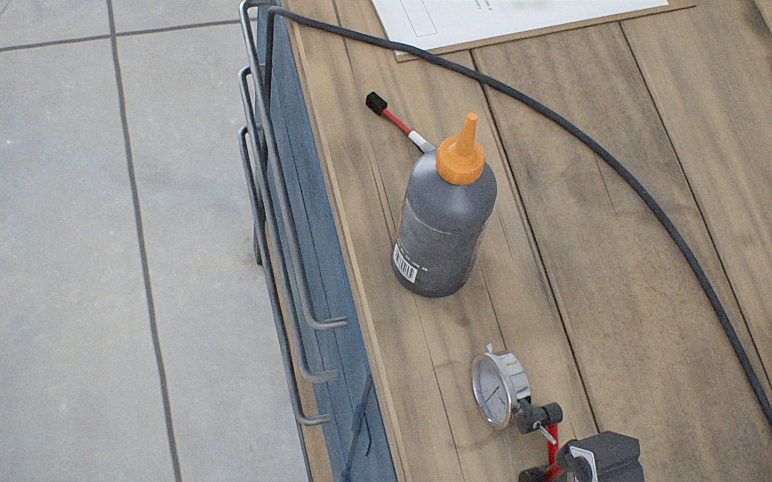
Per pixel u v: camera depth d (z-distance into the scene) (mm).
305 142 1178
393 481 987
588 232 1026
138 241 1961
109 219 1977
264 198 1283
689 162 1078
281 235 1470
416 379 936
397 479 977
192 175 2039
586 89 1110
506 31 1133
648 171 1068
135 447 1774
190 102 2120
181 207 2004
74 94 2104
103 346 1855
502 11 1146
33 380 1812
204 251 1964
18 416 1778
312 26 1109
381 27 1122
